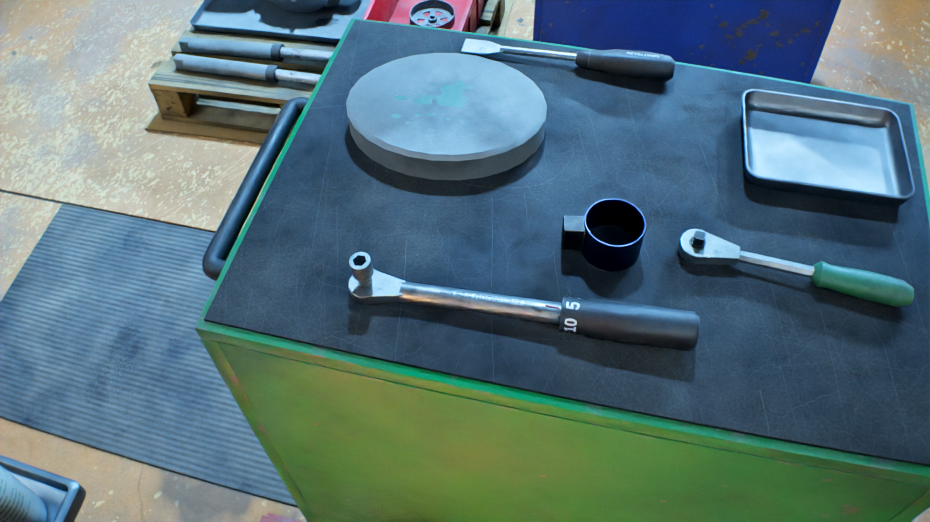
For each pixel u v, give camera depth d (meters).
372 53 0.844
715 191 0.710
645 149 0.744
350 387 0.663
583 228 0.652
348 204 0.719
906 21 2.187
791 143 0.738
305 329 0.642
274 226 0.707
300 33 2.018
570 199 0.711
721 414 0.581
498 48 0.828
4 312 1.695
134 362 1.608
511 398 0.604
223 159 1.949
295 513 1.413
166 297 1.703
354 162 0.750
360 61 0.837
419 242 0.690
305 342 0.636
